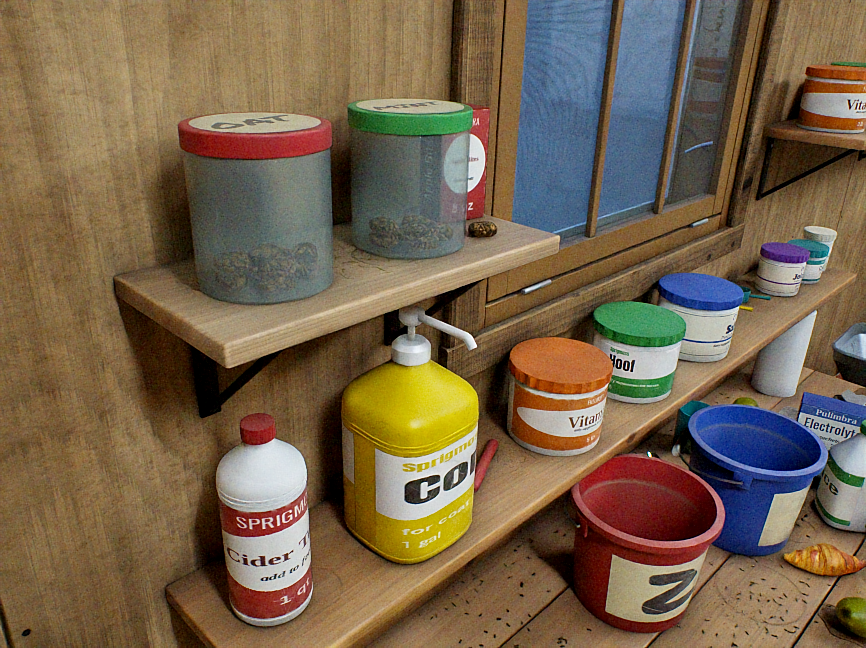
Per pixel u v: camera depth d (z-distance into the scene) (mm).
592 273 1300
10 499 668
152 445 758
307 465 932
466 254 751
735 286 1400
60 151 606
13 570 692
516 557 1312
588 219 1254
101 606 776
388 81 831
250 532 719
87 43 595
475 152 837
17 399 644
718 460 1270
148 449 756
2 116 568
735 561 1318
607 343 1217
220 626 776
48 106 589
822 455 1283
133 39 619
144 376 727
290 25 721
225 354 547
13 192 590
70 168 616
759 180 1729
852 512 1376
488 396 1183
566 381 1030
